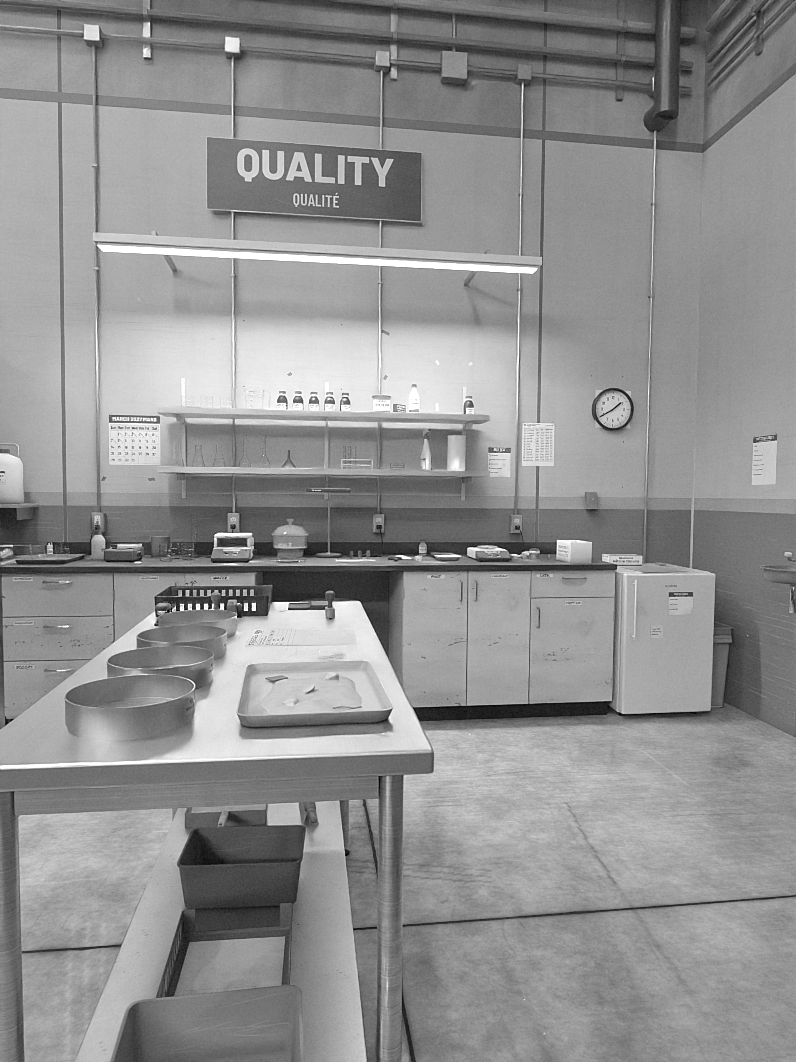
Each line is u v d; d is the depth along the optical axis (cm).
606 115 461.0
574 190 460.8
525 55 451.8
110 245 368.1
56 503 428.3
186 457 437.1
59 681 369.4
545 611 402.9
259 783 107.0
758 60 412.4
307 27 427.0
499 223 455.4
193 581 375.9
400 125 443.6
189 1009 128.0
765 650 406.4
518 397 460.4
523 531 468.4
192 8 423.6
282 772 103.6
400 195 441.7
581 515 473.2
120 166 423.0
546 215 459.2
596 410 468.4
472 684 399.4
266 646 177.6
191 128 427.2
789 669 386.0
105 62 418.7
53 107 416.3
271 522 446.1
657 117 450.9
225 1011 129.1
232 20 421.0
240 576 379.0
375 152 438.3
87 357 426.3
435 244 450.6
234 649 173.8
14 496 404.6
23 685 367.1
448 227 451.2
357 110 439.7
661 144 466.9
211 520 441.1
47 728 114.3
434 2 434.3
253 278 436.8
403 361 451.9
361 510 453.3
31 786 98.9
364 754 105.1
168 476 436.3
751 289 419.6
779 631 394.3
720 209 451.2
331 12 434.5
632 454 475.7
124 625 372.3
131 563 382.6
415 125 444.8
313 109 436.1
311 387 445.0
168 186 427.3
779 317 394.6
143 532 436.1
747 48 422.7
